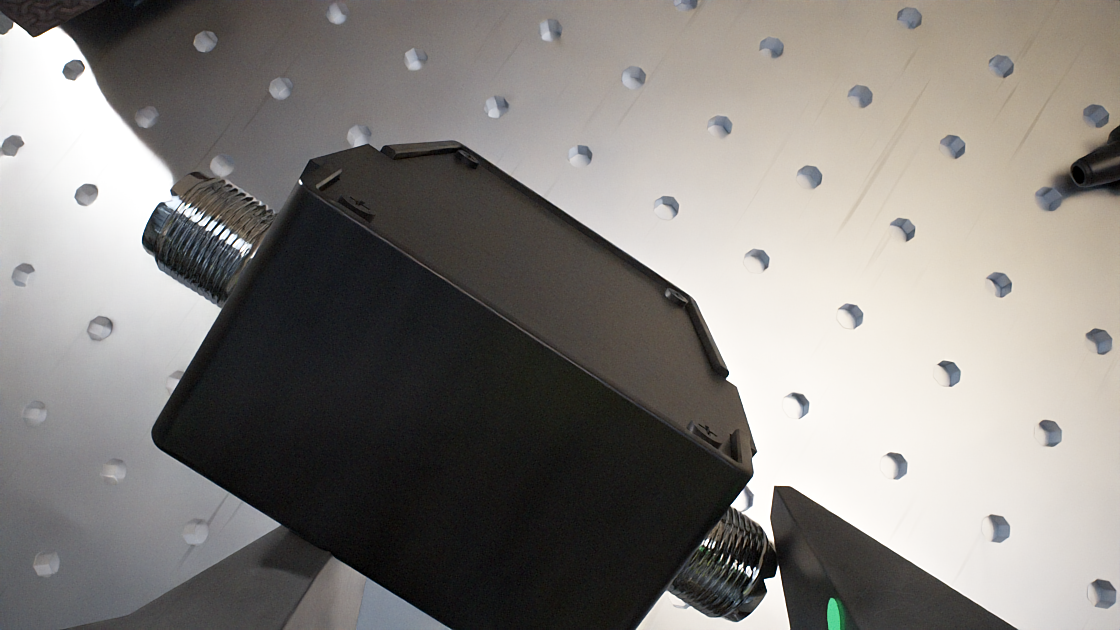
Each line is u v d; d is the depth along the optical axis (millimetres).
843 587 101
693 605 130
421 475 105
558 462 103
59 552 420
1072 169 418
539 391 101
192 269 121
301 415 104
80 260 451
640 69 459
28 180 462
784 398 429
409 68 477
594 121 452
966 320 420
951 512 402
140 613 94
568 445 102
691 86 453
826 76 450
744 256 433
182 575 415
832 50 453
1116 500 400
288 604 96
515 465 103
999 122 440
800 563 116
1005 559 397
